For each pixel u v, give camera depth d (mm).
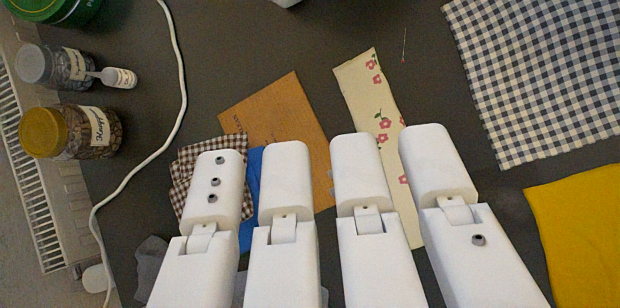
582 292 499
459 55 531
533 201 510
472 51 524
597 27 485
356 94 569
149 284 643
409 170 122
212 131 642
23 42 895
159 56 666
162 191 673
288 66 601
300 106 593
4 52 850
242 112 621
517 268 87
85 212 888
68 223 846
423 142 125
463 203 109
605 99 484
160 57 666
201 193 121
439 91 539
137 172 687
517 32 509
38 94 884
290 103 597
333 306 593
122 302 704
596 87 487
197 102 648
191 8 645
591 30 486
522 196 515
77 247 846
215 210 115
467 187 110
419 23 544
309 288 90
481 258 90
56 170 861
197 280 96
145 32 672
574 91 494
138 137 684
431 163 118
